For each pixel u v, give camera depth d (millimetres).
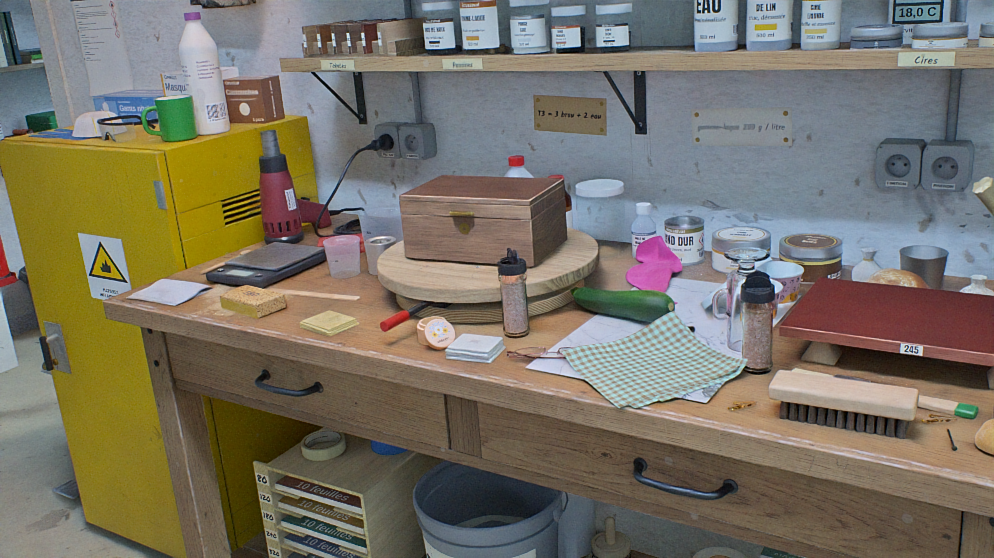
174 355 1827
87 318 2281
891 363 1292
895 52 1384
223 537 2013
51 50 2793
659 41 1779
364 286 1773
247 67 2394
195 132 2071
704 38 1592
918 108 1571
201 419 1926
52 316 2365
